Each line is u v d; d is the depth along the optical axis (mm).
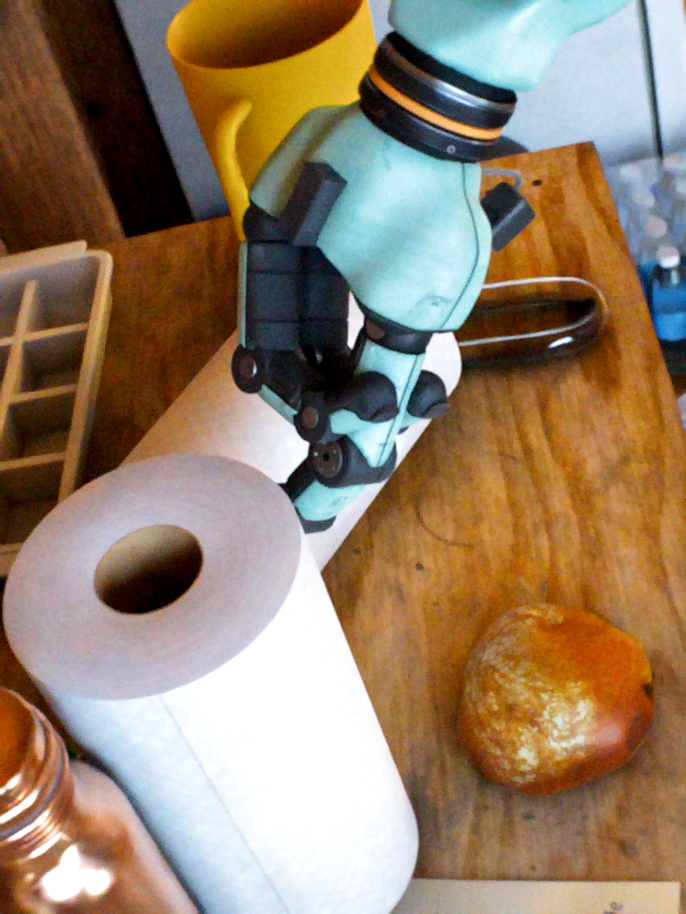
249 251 617
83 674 542
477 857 710
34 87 1718
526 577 822
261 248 614
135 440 968
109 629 554
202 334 1027
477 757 718
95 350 980
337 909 665
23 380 1003
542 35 534
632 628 782
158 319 1049
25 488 938
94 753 575
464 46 531
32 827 497
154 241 1116
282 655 552
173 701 532
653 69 2001
